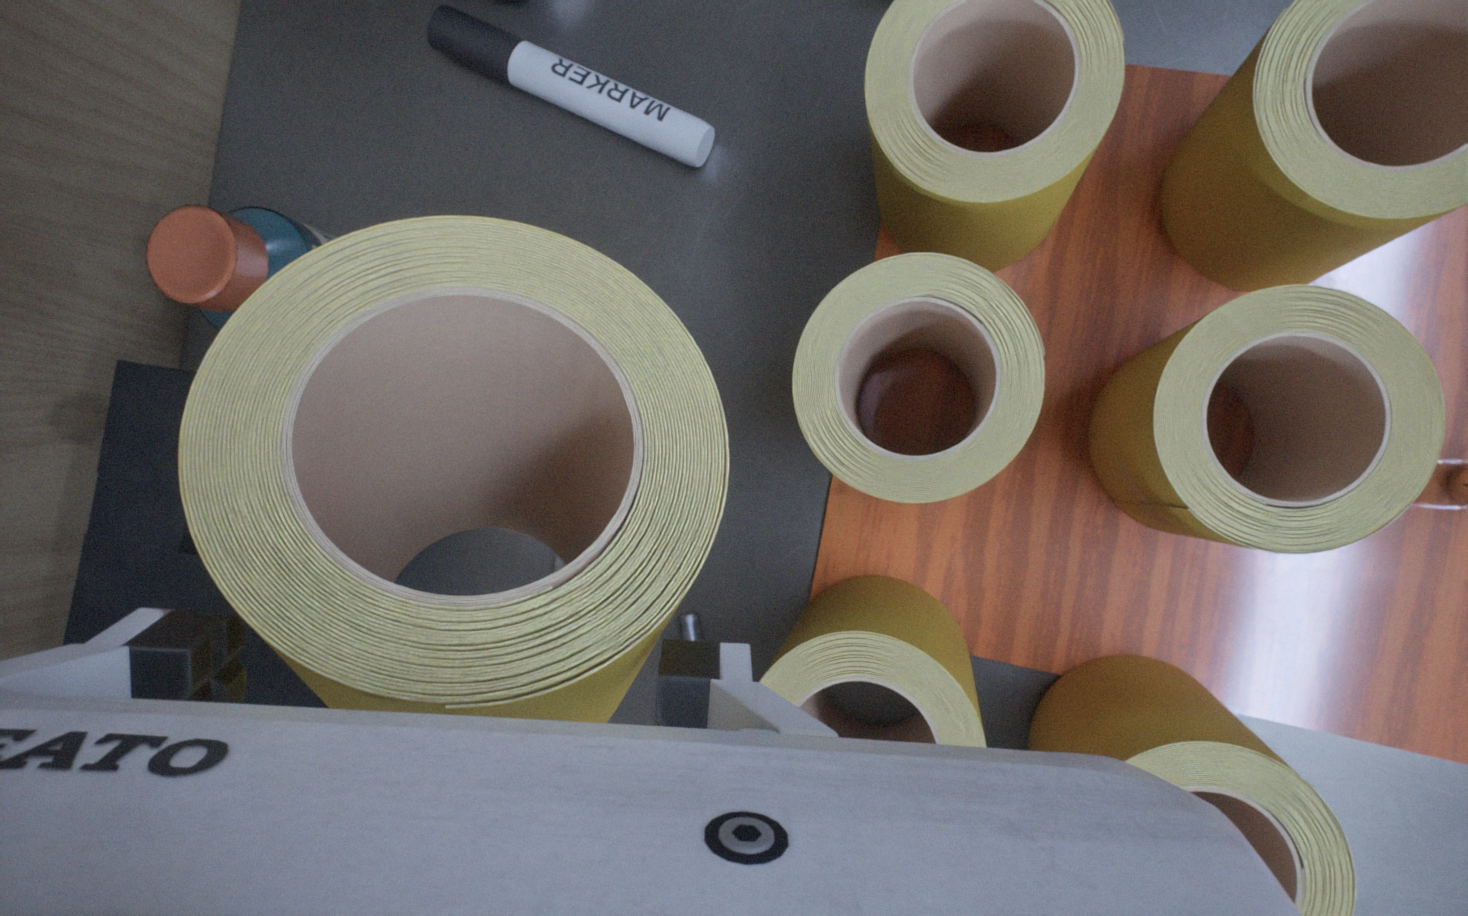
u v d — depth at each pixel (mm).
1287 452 376
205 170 493
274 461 146
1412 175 302
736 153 454
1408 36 326
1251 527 307
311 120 486
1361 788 411
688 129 438
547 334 170
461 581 471
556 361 177
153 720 113
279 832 96
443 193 476
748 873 95
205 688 160
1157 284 423
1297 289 307
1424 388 300
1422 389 300
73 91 419
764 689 152
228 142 493
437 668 141
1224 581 417
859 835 102
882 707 441
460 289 162
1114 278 425
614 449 180
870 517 439
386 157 480
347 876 91
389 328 163
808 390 329
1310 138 306
